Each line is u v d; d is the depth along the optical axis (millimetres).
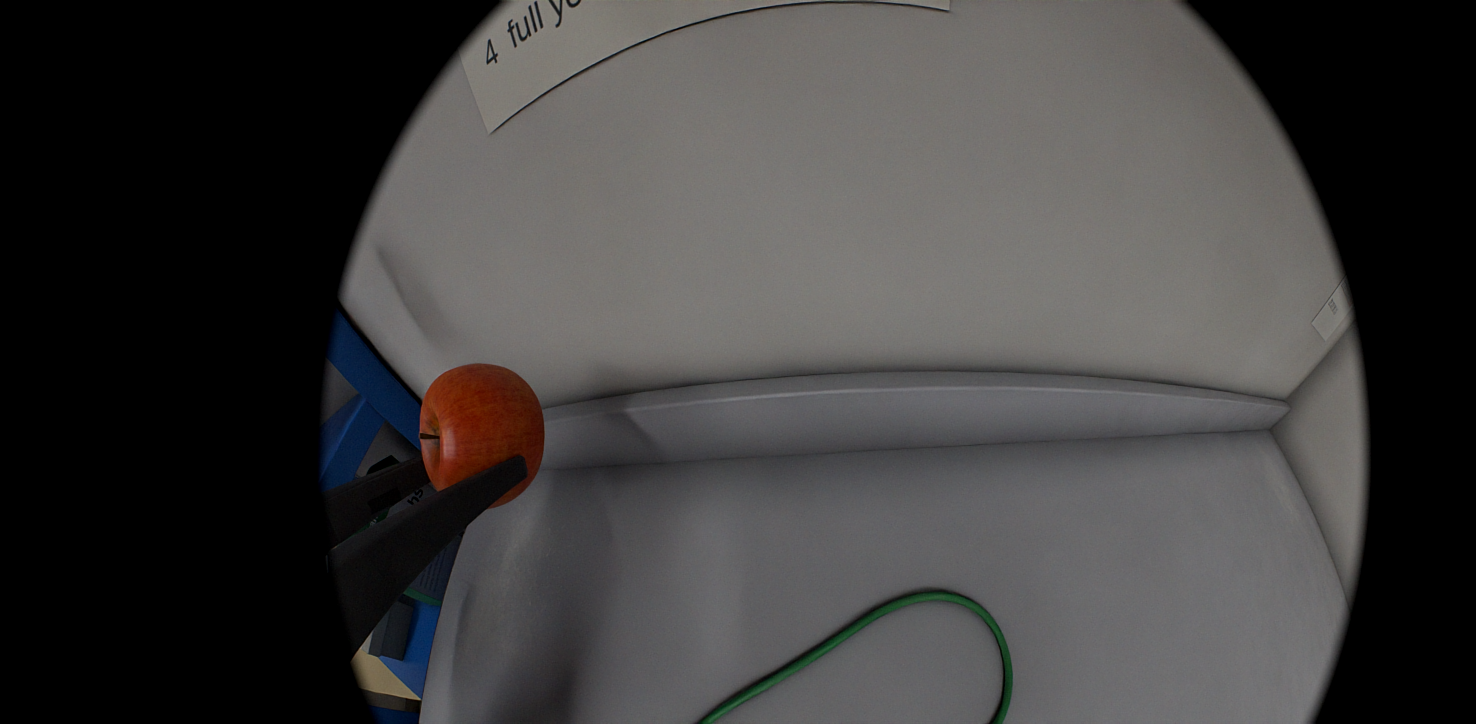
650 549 189
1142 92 60
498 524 188
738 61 69
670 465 226
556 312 133
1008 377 192
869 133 95
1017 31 58
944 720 139
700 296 147
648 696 140
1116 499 208
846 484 218
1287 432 226
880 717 142
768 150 98
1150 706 122
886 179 110
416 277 76
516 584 163
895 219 125
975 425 215
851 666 157
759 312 159
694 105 78
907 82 79
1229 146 56
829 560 190
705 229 120
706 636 162
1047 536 195
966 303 161
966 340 182
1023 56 65
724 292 147
